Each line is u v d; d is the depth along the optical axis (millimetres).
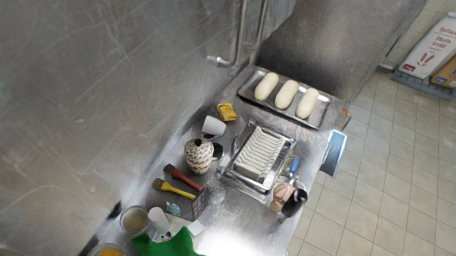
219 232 870
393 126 2421
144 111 258
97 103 189
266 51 1375
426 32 2499
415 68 2664
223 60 354
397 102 2635
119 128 234
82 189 226
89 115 188
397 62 2864
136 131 264
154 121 287
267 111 1167
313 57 1255
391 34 1020
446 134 2413
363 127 2377
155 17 193
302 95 1247
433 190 2040
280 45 1295
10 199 154
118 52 179
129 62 196
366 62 1125
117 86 200
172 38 230
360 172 2090
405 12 901
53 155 173
